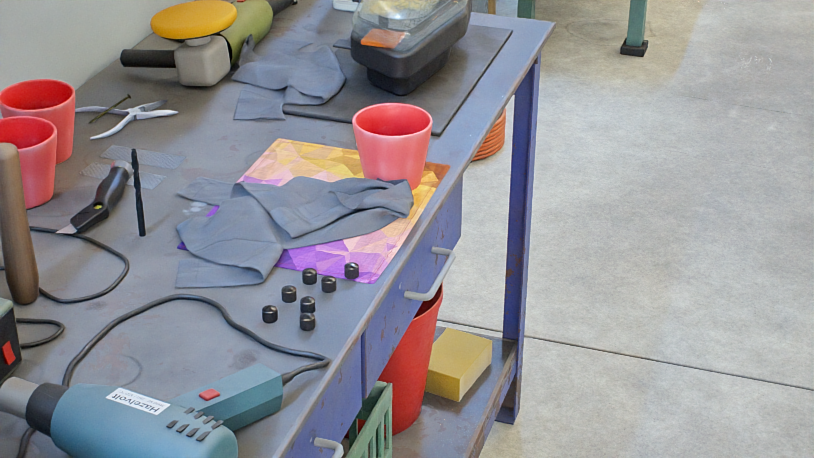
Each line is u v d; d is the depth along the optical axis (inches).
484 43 90.01
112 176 70.79
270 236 66.78
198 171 74.26
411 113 72.83
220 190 72.12
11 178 59.11
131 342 59.86
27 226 60.82
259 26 88.19
